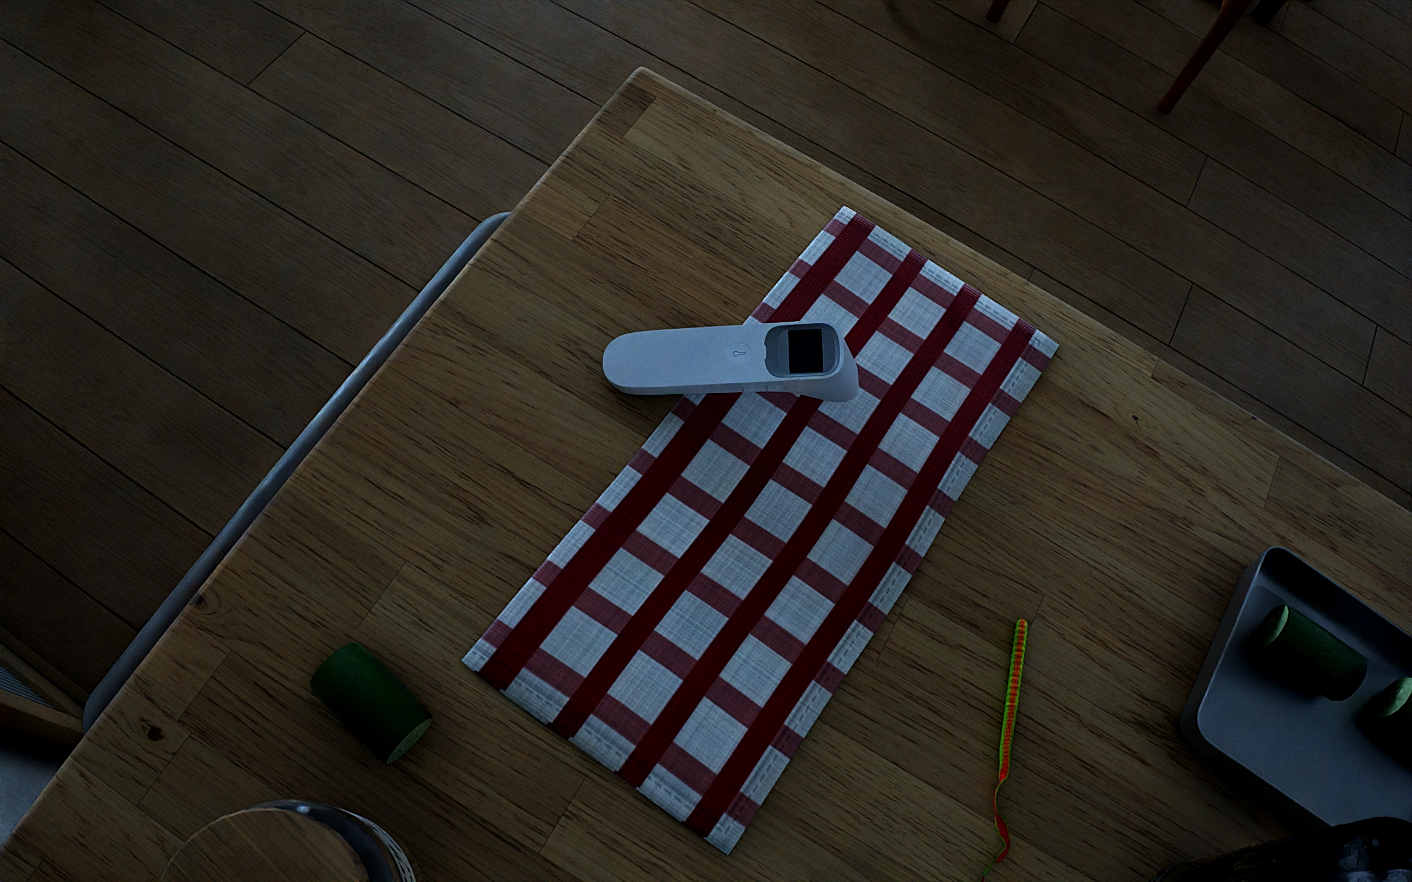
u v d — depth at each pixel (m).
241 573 0.527
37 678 1.186
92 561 1.313
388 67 1.712
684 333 0.589
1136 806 0.544
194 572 0.617
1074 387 0.649
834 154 1.772
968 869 0.519
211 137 1.607
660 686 0.533
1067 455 0.628
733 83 1.803
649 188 0.663
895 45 1.900
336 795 0.491
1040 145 1.851
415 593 0.537
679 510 0.574
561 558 0.554
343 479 0.556
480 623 0.536
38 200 1.517
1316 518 0.636
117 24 1.675
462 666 0.525
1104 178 1.842
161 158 1.578
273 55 1.690
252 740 0.495
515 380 0.595
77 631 1.274
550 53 1.773
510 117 1.704
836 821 0.520
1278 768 0.562
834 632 0.557
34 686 1.132
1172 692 0.574
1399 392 1.749
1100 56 1.975
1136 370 0.661
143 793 0.476
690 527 0.571
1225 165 1.907
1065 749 0.552
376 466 0.562
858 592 0.568
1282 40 2.094
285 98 1.658
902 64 1.883
